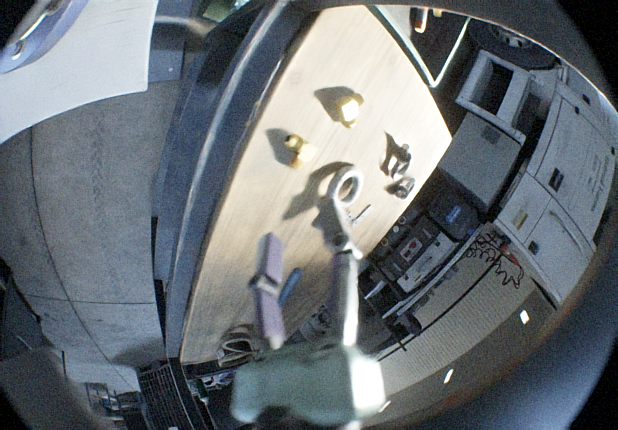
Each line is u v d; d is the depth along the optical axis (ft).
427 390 24.420
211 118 0.693
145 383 7.079
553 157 2.332
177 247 0.964
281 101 0.680
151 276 4.530
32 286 2.218
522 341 12.379
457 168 4.248
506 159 3.211
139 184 3.082
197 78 1.339
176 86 2.430
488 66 3.058
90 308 3.893
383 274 5.873
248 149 0.750
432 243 4.999
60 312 3.206
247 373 0.231
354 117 0.806
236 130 0.746
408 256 5.519
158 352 7.379
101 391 8.267
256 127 0.708
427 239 5.152
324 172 1.022
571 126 1.568
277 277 0.430
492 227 5.084
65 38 0.190
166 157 2.846
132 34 0.387
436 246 4.832
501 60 2.676
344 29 0.560
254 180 0.857
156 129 2.692
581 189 1.609
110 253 3.480
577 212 1.767
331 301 0.275
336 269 0.306
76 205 2.467
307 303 2.171
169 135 2.656
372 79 0.769
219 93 0.673
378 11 0.591
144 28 0.398
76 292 3.343
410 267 5.420
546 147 2.483
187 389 1.610
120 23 0.322
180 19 1.702
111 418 5.778
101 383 7.276
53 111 0.347
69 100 0.380
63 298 3.117
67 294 3.165
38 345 1.938
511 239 3.447
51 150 1.640
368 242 1.872
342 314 0.257
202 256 1.043
